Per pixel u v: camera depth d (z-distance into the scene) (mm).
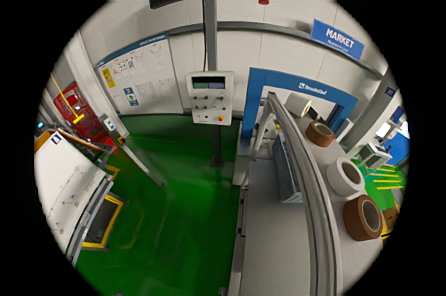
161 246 1054
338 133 813
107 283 515
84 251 683
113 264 736
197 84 823
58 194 340
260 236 567
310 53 935
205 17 506
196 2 702
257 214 667
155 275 788
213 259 996
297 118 453
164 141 2420
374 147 1054
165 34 928
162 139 2472
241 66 1316
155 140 2453
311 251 115
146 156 2102
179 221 1304
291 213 649
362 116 1114
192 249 1069
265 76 675
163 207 1422
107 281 535
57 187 344
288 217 632
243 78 1445
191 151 2197
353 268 76
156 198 1509
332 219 120
